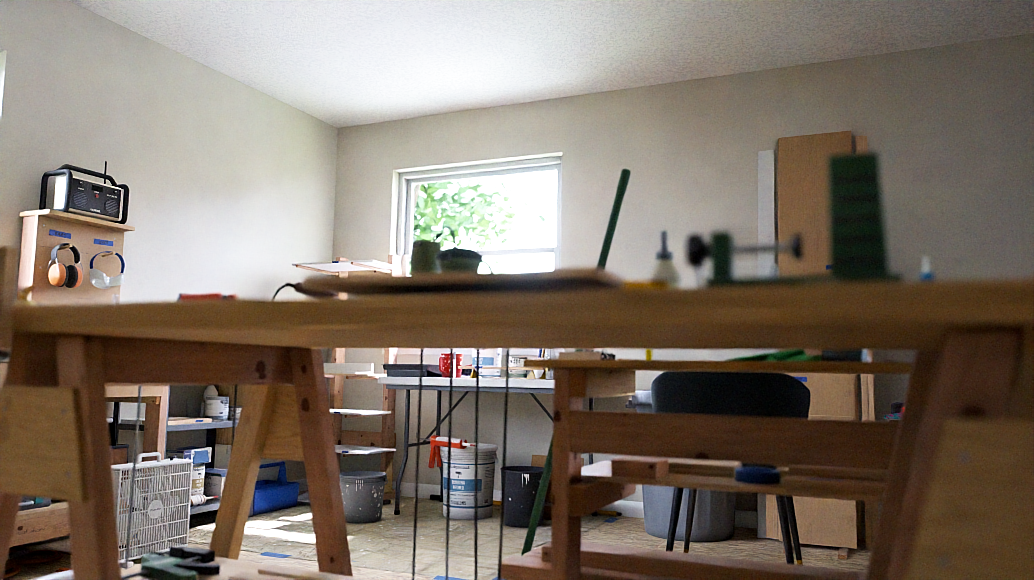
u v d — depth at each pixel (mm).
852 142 4046
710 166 4333
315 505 1786
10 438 1328
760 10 3582
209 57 4231
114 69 3812
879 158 3986
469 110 4999
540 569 1793
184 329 1140
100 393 1307
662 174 4440
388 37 3939
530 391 3972
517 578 1813
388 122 5245
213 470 4096
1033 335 720
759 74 4276
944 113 3886
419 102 4877
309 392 1825
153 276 3988
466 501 4123
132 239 3880
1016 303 709
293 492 4418
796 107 4178
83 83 3659
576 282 1015
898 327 838
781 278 851
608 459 4398
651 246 4423
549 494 4153
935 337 1014
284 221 4894
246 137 4613
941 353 789
